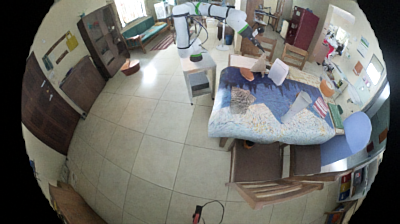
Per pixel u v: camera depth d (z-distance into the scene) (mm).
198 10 692
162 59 2422
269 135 649
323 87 749
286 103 723
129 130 1431
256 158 799
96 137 1329
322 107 672
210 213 849
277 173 700
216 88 1826
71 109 1269
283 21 3167
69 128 1198
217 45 2715
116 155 1200
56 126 813
